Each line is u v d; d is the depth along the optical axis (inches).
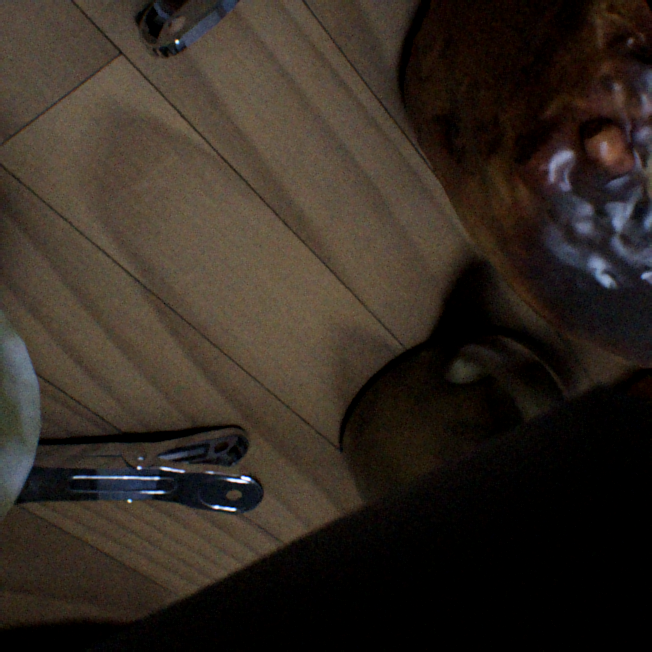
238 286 15.71
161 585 19.45
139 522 18.20
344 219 15.55
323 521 19.74
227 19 13.10
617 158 11.60
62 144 13.44
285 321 16.42
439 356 17.38
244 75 13.63
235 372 16.75
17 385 11.81
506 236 12.48
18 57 12.59
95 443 16.55
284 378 17.16
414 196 15.69
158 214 14.51
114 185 14.03
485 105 12.53
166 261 15.03
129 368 16.03
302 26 13.46
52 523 17.59
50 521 17.52
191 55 13.24
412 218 15.94
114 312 15.30
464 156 12.91
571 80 11.66
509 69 12.31
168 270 15.14
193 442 17.02
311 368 17.21
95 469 16.29
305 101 14.14
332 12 13.47
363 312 16.81
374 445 17.35
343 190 15.23
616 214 12.01
